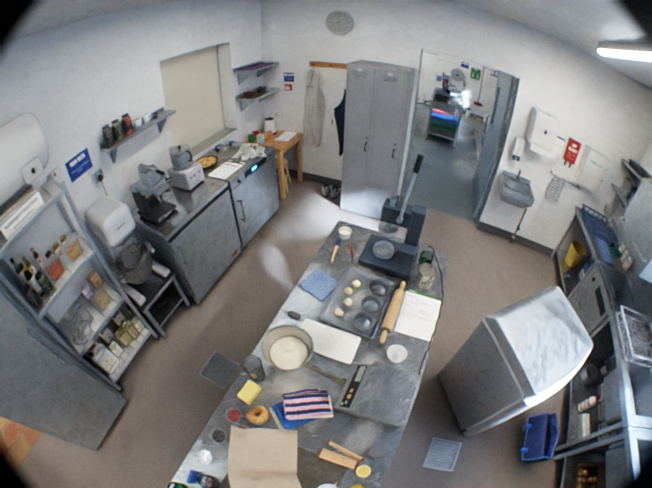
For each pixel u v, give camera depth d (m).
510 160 2.678
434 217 3.570
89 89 1.273
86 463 1.185
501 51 1.926
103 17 1.023
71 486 0.975
